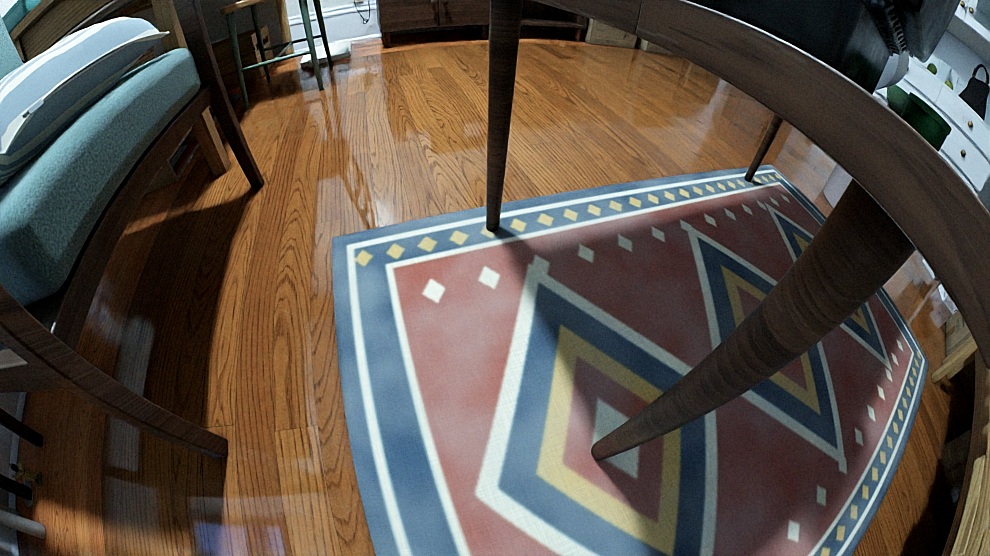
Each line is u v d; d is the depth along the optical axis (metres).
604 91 1.225
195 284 0.516
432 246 0.605
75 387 0.127
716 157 0.937
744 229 0.687
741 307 0.530
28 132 0.100
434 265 0.575
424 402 0.416
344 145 0.854
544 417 0.408
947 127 0.109
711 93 1.481
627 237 0.642
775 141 1.160
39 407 0.223
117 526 0.179
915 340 0.420
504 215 0.668
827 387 0.395
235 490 0.296
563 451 0.376
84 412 0.278
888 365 0.394
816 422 0.355
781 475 0.310
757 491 0.303
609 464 0.362
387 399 0.415
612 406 0.417
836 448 0.311
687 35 0.097
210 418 0.357
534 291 0.547
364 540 0.288
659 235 0.652
